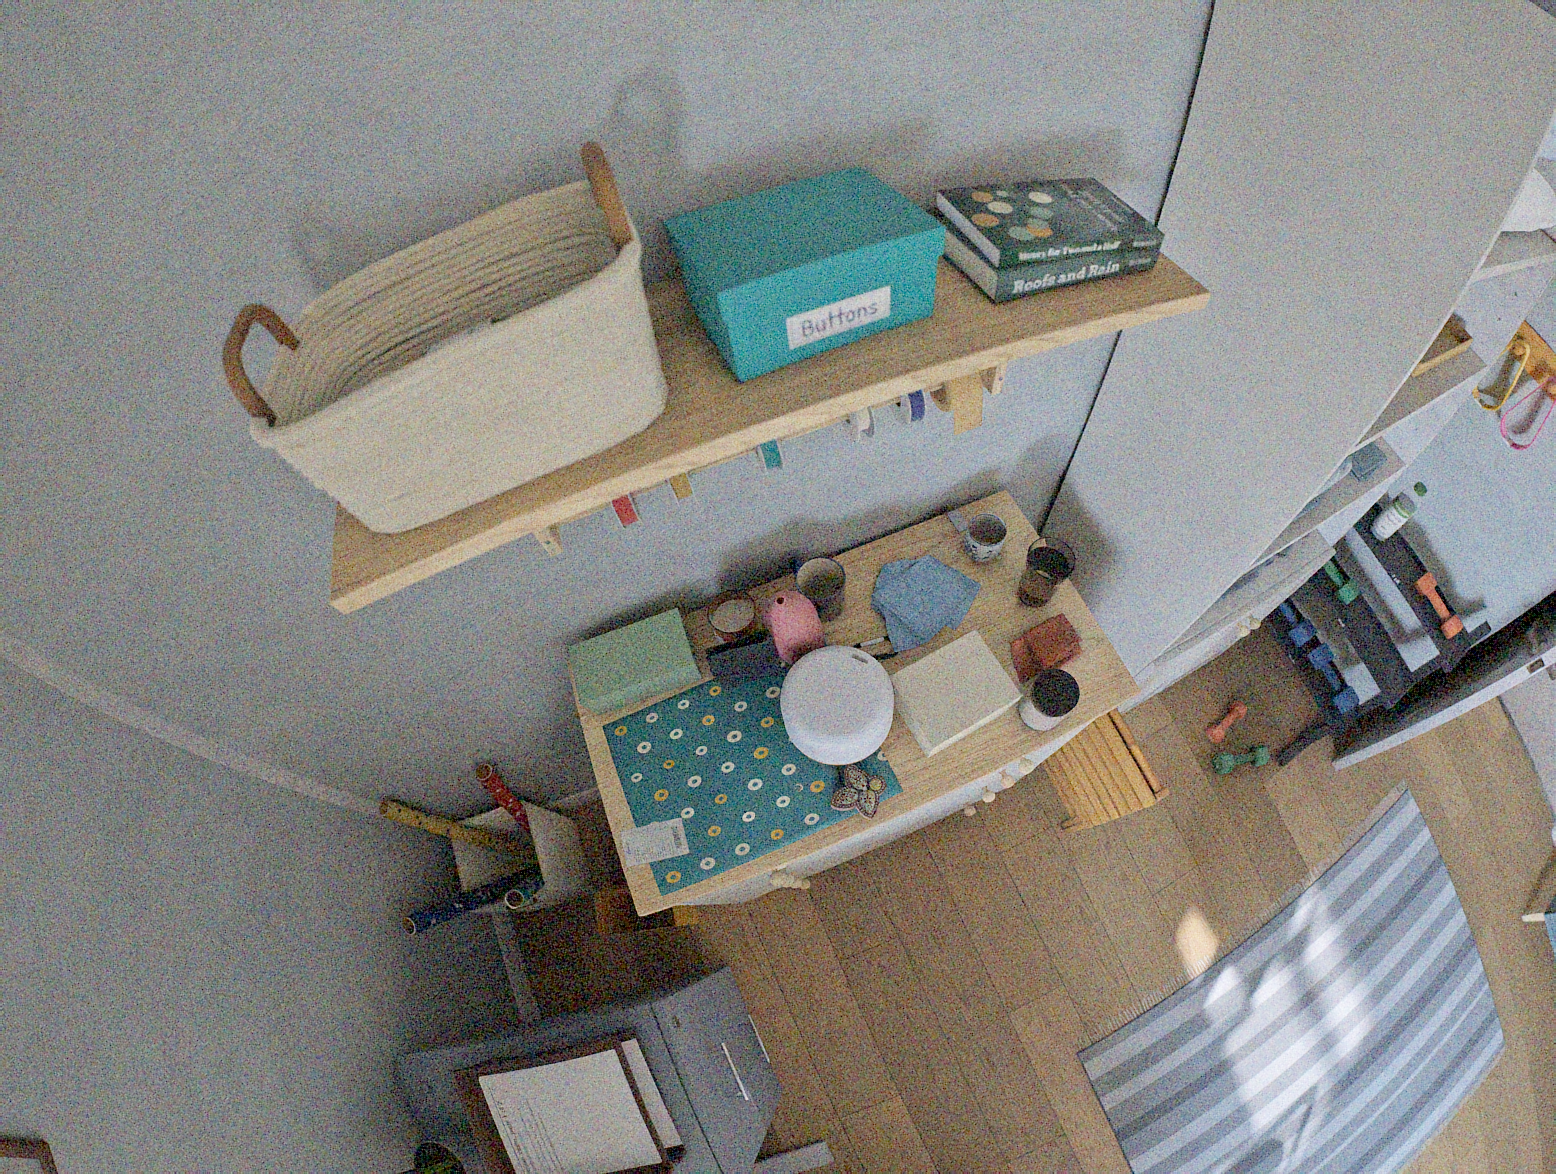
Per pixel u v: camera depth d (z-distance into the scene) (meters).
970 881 1.592
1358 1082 1.017
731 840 0.881
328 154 0.328
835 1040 1.400
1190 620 0.973
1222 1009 1.276
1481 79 0.197
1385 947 1.229
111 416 0.364
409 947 1.122
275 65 0.248
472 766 1.306
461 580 0.800
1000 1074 1.300
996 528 1.058
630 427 0.449
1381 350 0.460
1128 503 1.039
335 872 1.013
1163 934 1.432
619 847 0.885
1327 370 0.544
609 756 0.961
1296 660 1.484
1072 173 0.609
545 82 0.366
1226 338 0.678
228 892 0.703
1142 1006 1.336
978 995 1.426
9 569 0.369
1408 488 1.185
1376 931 1.266
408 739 1.094
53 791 0.428
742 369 0.465
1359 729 1.571
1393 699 1.189
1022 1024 1.367
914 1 0.396
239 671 0.727
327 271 0.404
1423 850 1.351
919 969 1.482
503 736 1.239
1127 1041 1.286
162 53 0.181
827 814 0.889
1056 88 0.504
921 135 0.521
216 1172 0.336
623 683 0.942
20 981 0.233
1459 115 0.242
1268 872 1.460
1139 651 1.164
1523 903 1.108
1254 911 1.410
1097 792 1.313
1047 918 1.510
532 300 0.495
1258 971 1.309
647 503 0.833
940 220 0.526
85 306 0.278
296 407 0.373
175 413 0.410
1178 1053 1.236
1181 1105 1.149
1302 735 1.644
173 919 0.558
